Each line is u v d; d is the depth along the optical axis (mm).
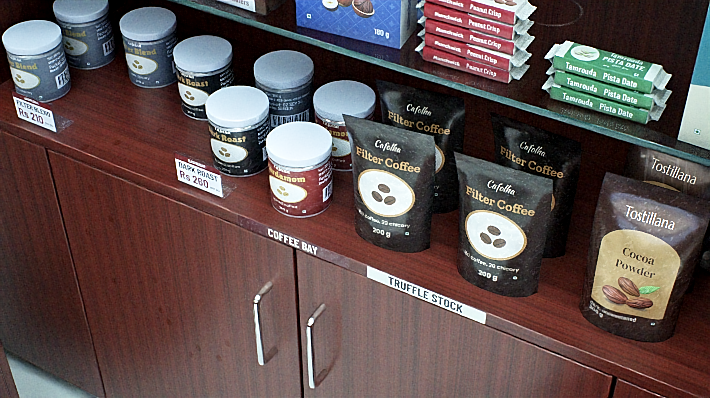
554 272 1266
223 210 1366
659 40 1304
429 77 1077
